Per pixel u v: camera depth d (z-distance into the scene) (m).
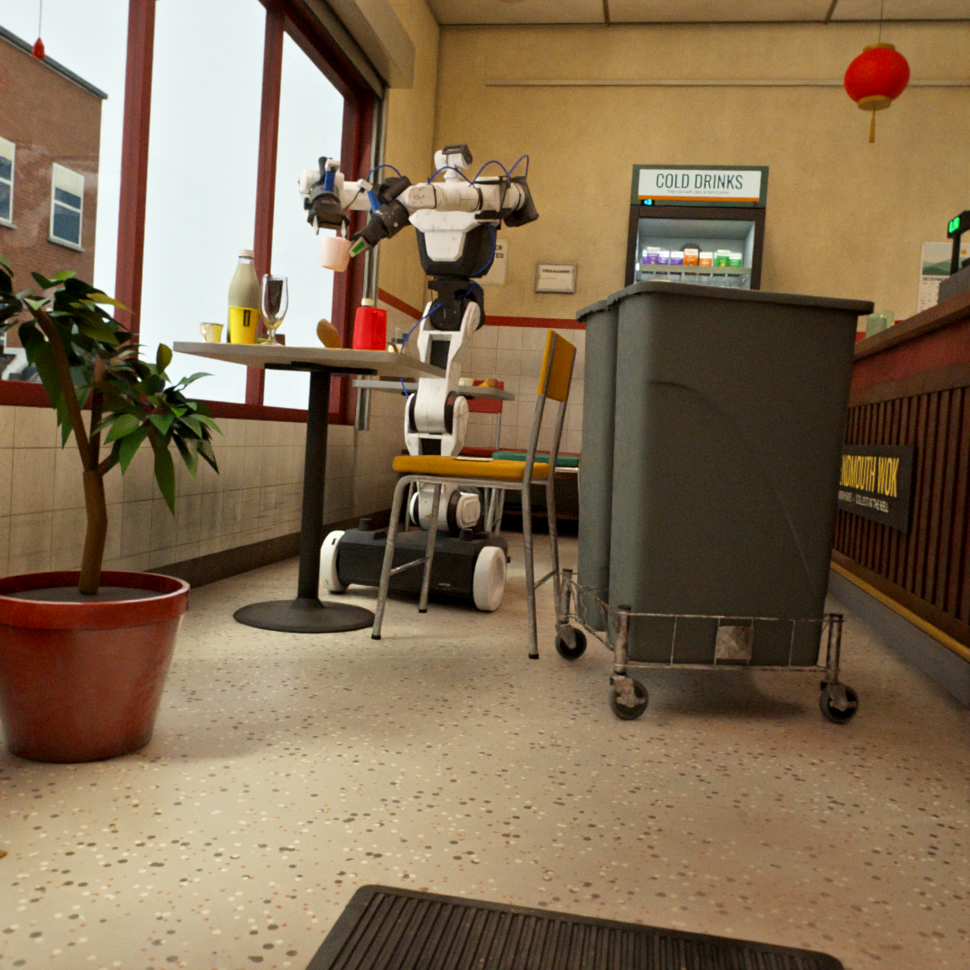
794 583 1.917
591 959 0.990
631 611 1.890
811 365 1.885
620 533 1.954
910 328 2.533
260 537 3.473
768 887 1.195
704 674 2.290
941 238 5.124
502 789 1.466
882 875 1.250
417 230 3.123
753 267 4.665
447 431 3.074
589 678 2.180
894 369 2.889
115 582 1.703
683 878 1.204
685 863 1.248
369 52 4.054
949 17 5.025
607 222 5.433
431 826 1.313
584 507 2.249
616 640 1.866
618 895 1.148
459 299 3.141
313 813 1.331
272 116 3.491
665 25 5.342
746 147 5.288
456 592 2.890
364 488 4.716
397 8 4.702
